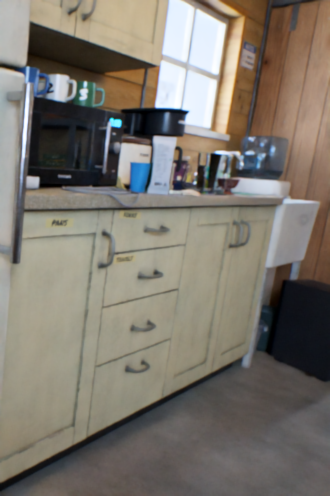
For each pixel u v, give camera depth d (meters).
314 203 2.557
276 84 3.096
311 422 1.980
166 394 1.896
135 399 1.735
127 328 1.595
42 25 1.462
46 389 1.382
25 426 1.353
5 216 0.970
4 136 0.925
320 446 1.804
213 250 1.928
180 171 2.235
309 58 2.946
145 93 2.353
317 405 2.135
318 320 2.405
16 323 1.239
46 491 1.451
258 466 1.651
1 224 0.967
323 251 2.983
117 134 1.680
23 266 1.212
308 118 2.979
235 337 2.285
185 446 1.742
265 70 3.138
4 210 0.964
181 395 2.142
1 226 0.968
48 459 1.570
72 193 1.288
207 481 1.551
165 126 2.029
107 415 1.626
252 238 2.172
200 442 1.775
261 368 2.510
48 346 1.347
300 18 2.962
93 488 1.480
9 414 1.296
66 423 1.486
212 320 2.054
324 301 2.375
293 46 3.005
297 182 3.057
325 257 2.978
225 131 3.037
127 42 1.746
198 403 2.078
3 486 1.442
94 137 1.601
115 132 1.670
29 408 1.348
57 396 1.425
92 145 1.604
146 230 1.534
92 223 1.352
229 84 2.993
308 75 2.958
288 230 2.395
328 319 2.358
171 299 1.759
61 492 1.452
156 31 1.847
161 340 1.774
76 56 1.831
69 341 1.408
